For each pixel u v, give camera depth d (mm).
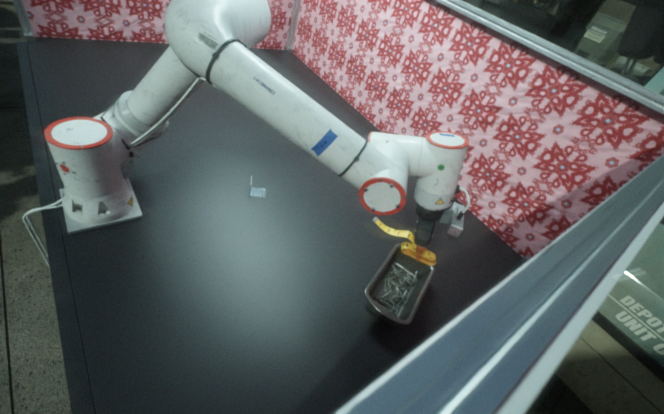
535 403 1717
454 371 119
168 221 835
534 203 1068
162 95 674
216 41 454
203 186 959
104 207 756
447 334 122
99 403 537
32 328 1334
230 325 689
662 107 768
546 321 141
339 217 1027
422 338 796
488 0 1393
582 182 949
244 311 719
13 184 1790
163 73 641
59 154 638
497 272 1048
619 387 1124
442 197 622
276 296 768
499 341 134
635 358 1063
